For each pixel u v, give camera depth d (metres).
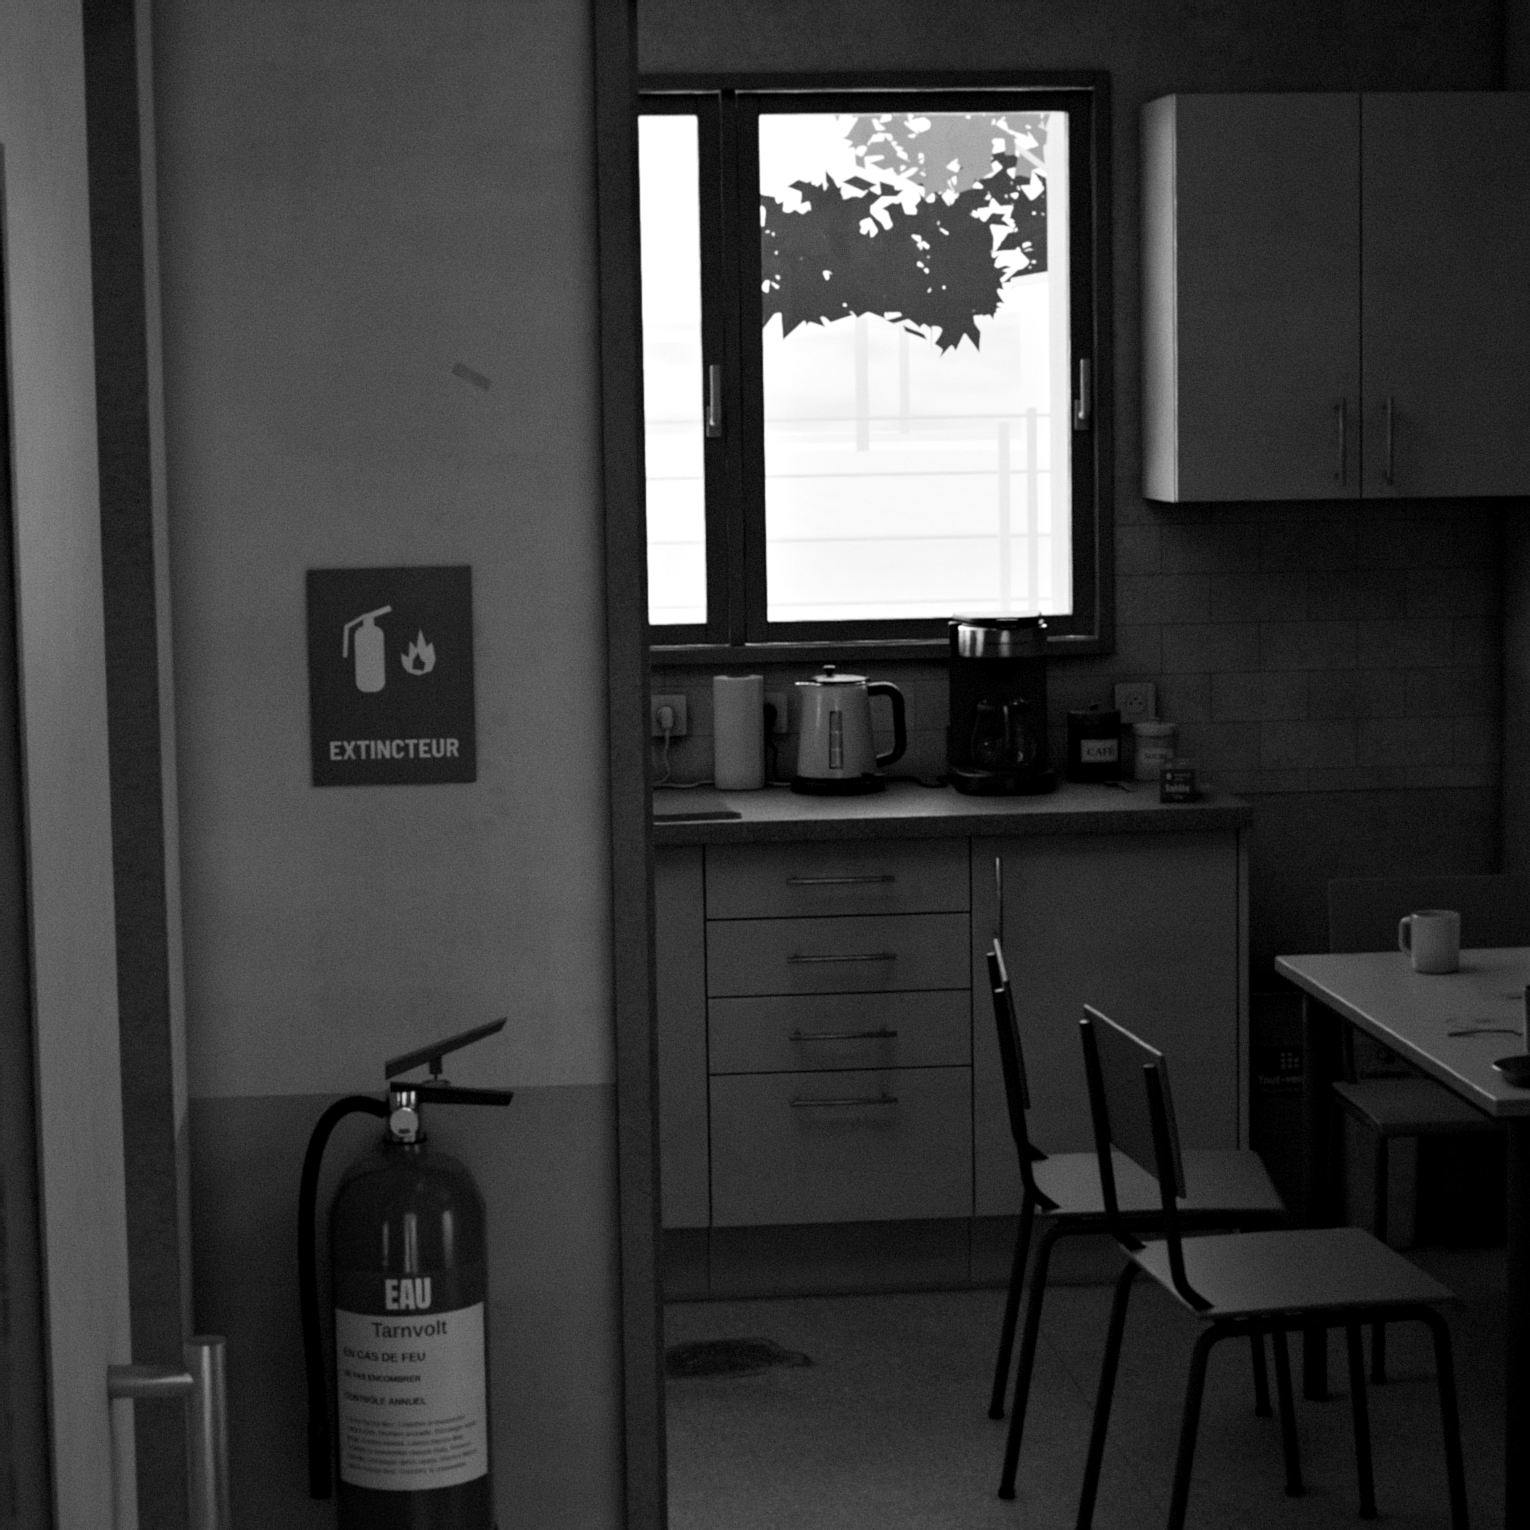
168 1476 2.963
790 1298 6.634
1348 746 7.184
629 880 3.320
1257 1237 5.200
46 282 1.668
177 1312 2.949
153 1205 2.938
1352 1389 5.279
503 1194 3.352
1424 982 5.625
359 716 3.288
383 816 3.303
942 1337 6.347
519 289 3.265
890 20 6.944
